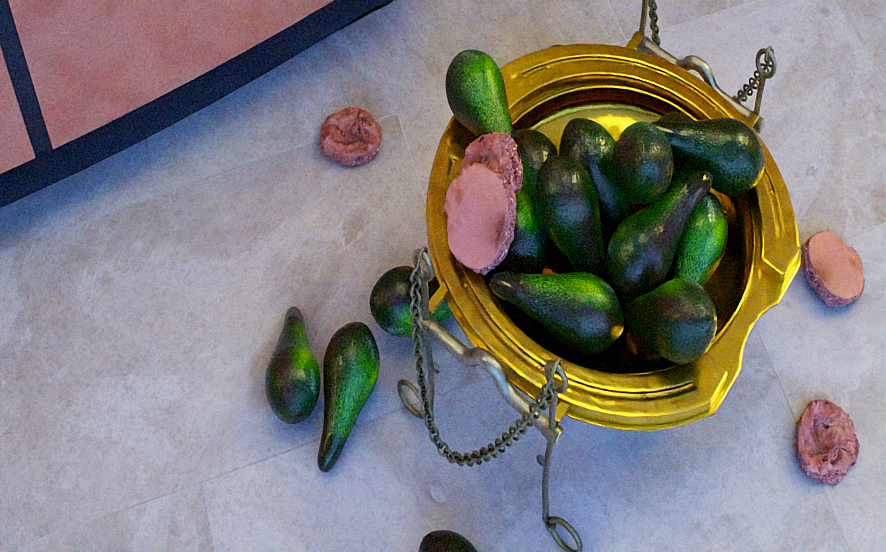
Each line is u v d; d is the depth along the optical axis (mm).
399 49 1436
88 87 1219
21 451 1173
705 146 1075
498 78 1120
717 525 1118
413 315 1030
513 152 1067
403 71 1417
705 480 1142
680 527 1118
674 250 1054
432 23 1456
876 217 1295
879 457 1146
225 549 1118
